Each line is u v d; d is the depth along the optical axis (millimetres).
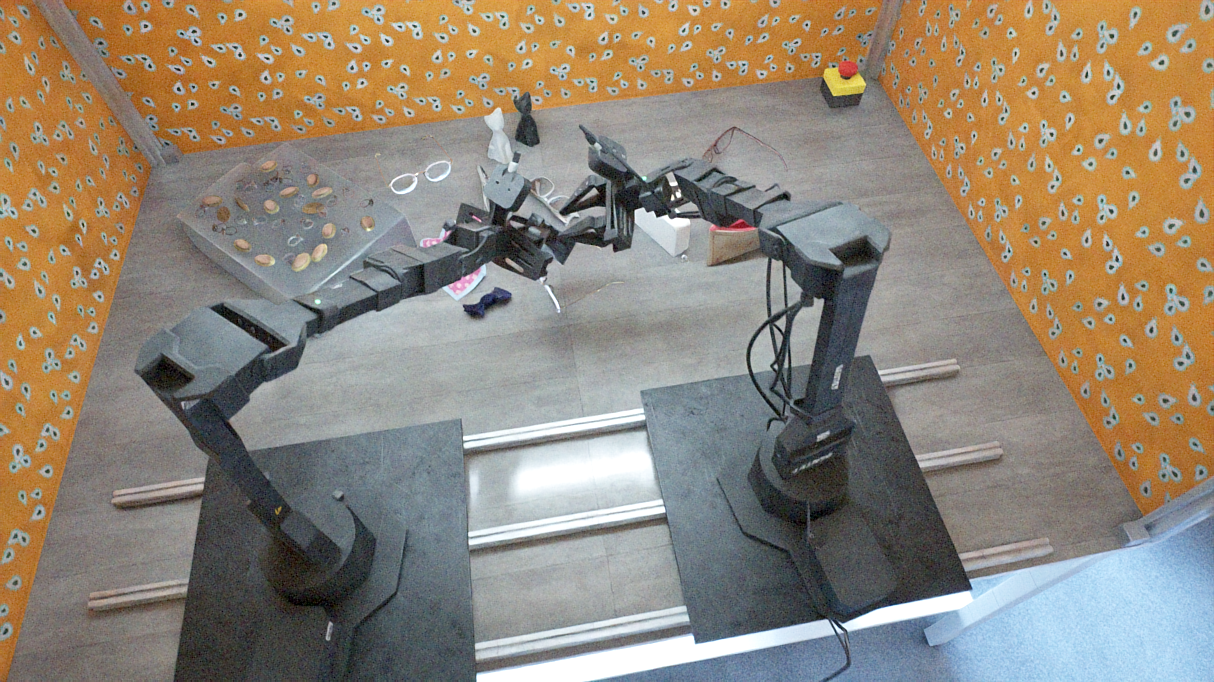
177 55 1272
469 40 1351
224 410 597
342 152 1440
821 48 1504
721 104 1513
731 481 992
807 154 1422
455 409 1101
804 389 1085
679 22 1396
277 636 838
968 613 1422
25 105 1075
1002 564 956
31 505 973
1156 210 897
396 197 1365
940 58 1315
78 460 1057
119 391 1125
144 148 1386
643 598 937
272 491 744
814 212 730
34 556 964
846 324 717
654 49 1438
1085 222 1022
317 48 1310
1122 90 921
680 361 1147
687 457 1023
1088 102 981
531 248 932
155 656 900
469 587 922
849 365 776
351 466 1020
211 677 862
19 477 959
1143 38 876
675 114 1496
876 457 1020
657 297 1221
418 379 1133
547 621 922
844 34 1484
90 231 1196
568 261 1269
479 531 970
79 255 1158
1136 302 951
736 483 990
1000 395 1105
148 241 1308
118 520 1003
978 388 1113
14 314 994
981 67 1201
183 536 990
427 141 1456
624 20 1373
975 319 1188
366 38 1311
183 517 1005
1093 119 977
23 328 1008
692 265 1260
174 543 984
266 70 1328
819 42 1490
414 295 813
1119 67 919
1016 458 1044
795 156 1419
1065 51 1008
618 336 1176
